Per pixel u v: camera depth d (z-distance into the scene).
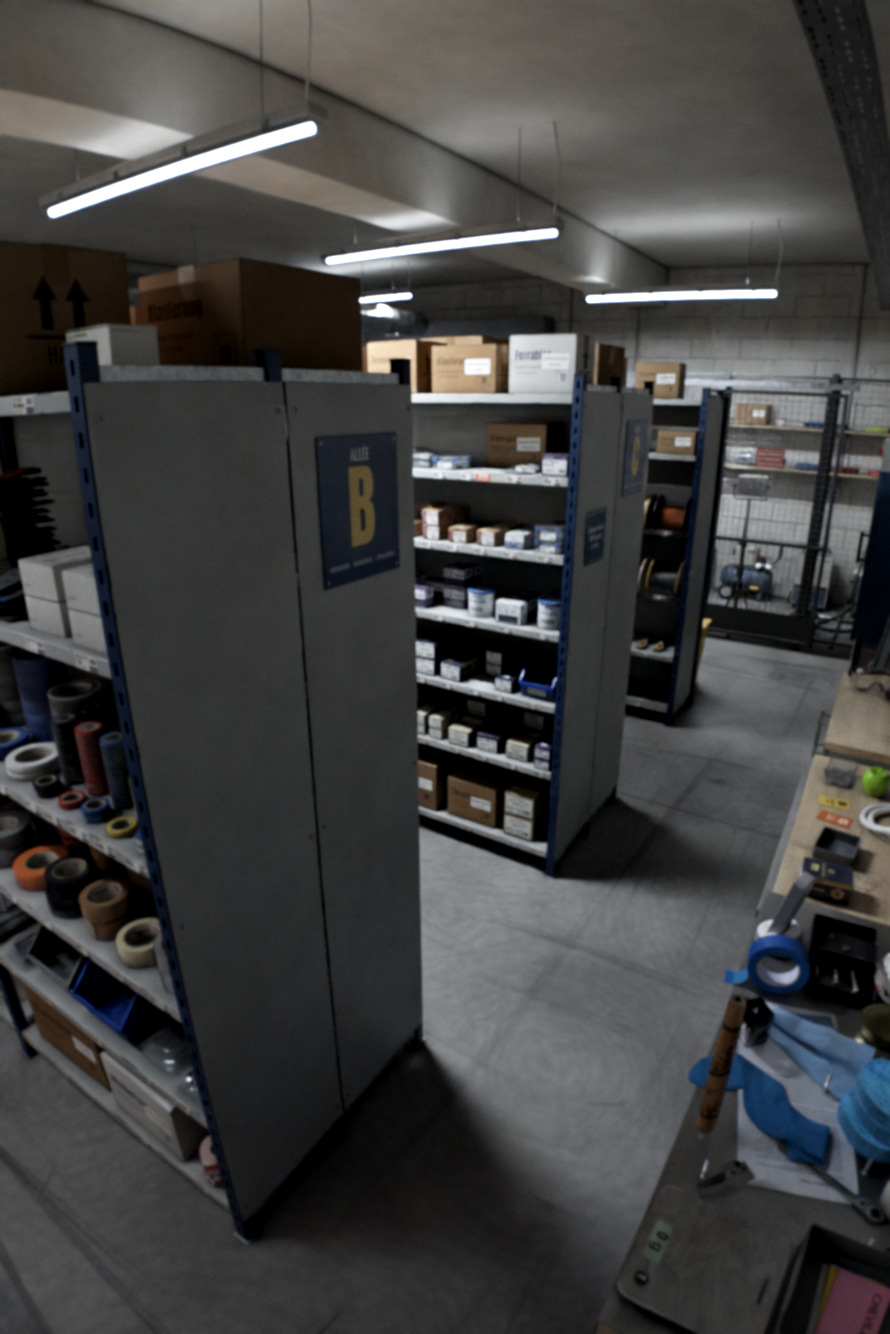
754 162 3.718
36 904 1.676
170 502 1.110
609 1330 0.786
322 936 1.688
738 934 2.737
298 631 1.418
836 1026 1.223
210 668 1.244
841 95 1.794
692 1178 0.971
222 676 1.271
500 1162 1.879
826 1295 0.785
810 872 1.658
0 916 2.057
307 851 1.577
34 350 1.169
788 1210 0.914
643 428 2.955
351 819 1.699
